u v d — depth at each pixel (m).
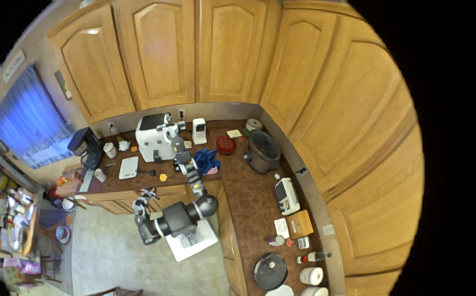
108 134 1.149
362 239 0.169
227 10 0.287
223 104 1.124
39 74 0.309
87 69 0.390
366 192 0.185
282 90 0.535
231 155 1.133
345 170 0.278
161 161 1.088
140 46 0.405
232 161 1.096
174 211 0.528
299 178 0.861
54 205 1.459
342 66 0.164
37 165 1.008
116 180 0.976
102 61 0.394
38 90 0.377
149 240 0.479
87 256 1.241
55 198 1.527
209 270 1.319
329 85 0.257
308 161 0.474
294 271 0.580
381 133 0.109
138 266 1.297
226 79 0.641
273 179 0.998
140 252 1.408
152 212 1.574
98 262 1.230
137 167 1.052
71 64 0.315
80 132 0.836
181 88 0.665
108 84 0.518
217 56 0.515
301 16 0.168
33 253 0.603
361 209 0.200
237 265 0.801
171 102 0.729
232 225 0.886
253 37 0.410
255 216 0.831
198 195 0.602
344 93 0.208
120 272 1.212
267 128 1.212
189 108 1.117
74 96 0.478
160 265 1.334
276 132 1.079
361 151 0.200
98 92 0.533
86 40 0.254
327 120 0.325
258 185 0.967
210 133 1.294
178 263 1.364
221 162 1.088
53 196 1.490
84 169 1.037
